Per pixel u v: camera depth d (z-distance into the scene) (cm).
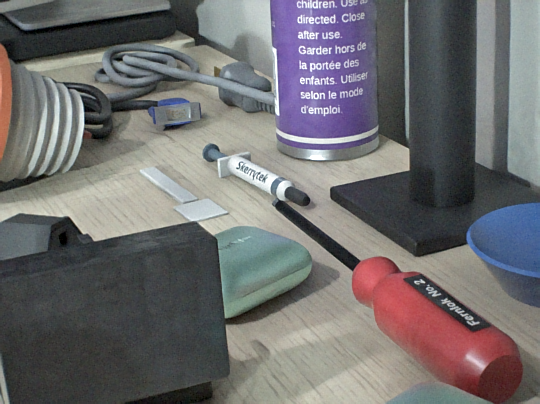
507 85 57.2
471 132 52.2
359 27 60.5
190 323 34.9
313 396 38.5
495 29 57.2
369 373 39.8
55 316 33.0
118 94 77.7
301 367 40.5
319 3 59.4
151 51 87.1
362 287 43.2
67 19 92.8
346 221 54.1
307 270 46.2
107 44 94.8
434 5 49.4
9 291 32.2
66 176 62.8
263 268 44.5
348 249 50.8
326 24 59.8
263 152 65.2
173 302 34.5
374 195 55.2
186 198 57.6
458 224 51.0
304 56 60.8
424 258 49.4
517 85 56.3
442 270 48.1
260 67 89.5
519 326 42.5
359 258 49.8
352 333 42.9
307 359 41.1
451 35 49.8
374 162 62.4
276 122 64.7
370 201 54.4
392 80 69.0
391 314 40.3
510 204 53.0
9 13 97.4
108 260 33.2
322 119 61.9
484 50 58.6
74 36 93.2
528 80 55.3
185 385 35.5
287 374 40.1
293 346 42.1
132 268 33.6
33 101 58.1
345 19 59.9
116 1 99.3
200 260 34.5
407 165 61.7
